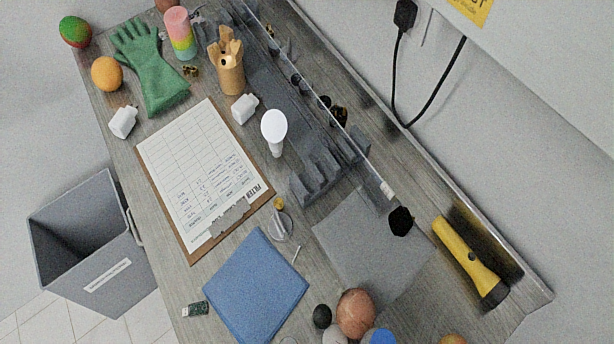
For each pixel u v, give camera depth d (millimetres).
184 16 900
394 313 649
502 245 623
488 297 627
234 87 888
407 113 766
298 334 636
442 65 624
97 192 1318
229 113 879
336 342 613
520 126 539
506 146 576
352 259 697
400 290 667
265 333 629
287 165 804
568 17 274
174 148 827
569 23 275
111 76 876
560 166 509
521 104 522
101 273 1222
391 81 769
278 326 636
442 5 372
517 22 310
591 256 525
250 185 776
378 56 772
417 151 725
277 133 718
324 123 859
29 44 962
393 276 680
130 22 1015
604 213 481
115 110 891
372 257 698
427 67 657
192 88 921
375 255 700
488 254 664
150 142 837
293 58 948
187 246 713
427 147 754
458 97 622
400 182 778
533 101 504
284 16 1010
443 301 658
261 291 662
